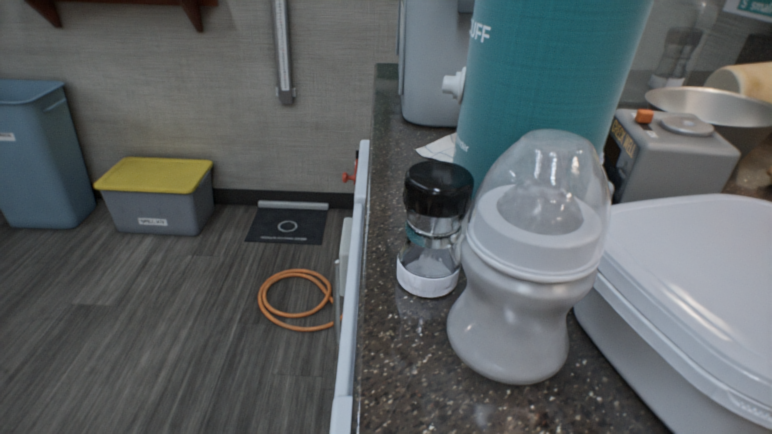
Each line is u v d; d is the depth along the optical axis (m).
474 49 0.289
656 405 0.232
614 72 0.262
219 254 1.830
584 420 0.236
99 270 1.735
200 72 1.818
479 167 0.309
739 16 0.815
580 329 0.288
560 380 0.256
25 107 1.654
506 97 0.277
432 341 0.279
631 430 0.232
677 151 0.354
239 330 1.495
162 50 1.779
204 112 1.909
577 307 0.287
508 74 0.270
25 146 1.733
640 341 0.234
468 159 0.317
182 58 1.792
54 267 1.746
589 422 0.235
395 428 0.230
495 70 0.275
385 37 1.712
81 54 1.803
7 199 1.875
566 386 0.253
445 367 0.262
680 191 0.370
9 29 1.767
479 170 0.310
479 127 0.299
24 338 1.453
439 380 0.255
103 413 1.238
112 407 1.253
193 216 1.872
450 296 0.312
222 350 1.425
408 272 0.305
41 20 1.742
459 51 0.508
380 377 0.256
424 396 0.246
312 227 1.993
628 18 0.246
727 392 0.188
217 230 1.970
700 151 0.352
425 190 0.268
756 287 0.217
